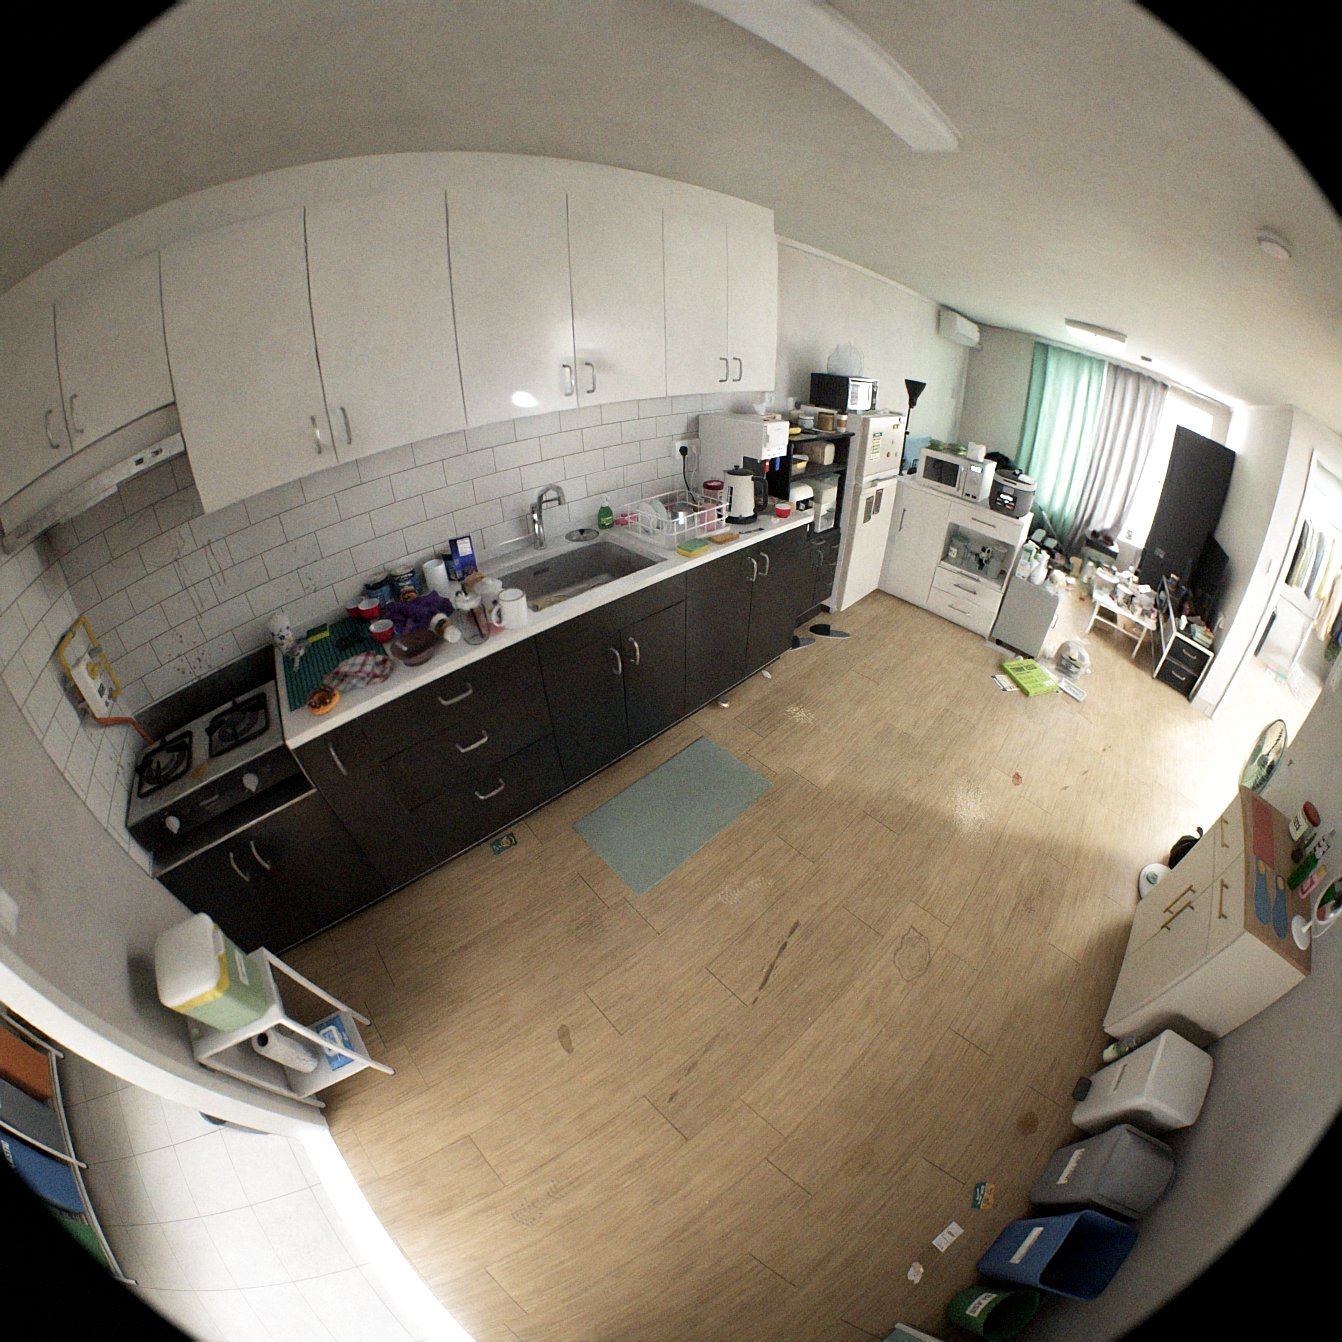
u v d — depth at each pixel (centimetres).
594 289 128.3
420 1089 101.0
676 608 185.7
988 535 258.7
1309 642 188.9
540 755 171.0
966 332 348.8
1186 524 263.5
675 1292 53.8
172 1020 55.5
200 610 114.6
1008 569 256.4
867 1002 123.8
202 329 64.1
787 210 150.3
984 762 201.9
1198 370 163.3
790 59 43.0
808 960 138.5
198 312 61.0
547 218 105.8
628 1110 101.9
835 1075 106.0
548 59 43.7
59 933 34.1
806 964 137.4
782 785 200.8
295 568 134.3
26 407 33.9
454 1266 54.5
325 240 73.0
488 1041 117.2
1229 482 211.4
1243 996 43.2
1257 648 238.4
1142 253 68.7
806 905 155.2
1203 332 97.4
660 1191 81.3
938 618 309.3
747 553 200.5
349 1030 101.1
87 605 82.4
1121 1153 38.4
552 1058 114.4
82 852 54.1
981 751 207.8
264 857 108.8
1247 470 169.6
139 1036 41.0
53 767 53.2
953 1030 110.0
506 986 133.0
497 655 140.7
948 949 133.7
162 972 52.2
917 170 84.7
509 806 171.3
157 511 92.5
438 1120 93.8
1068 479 385.2
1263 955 40.2
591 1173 85.5
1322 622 161.2
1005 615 267.7
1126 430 308.5
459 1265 55.1
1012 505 234.1
